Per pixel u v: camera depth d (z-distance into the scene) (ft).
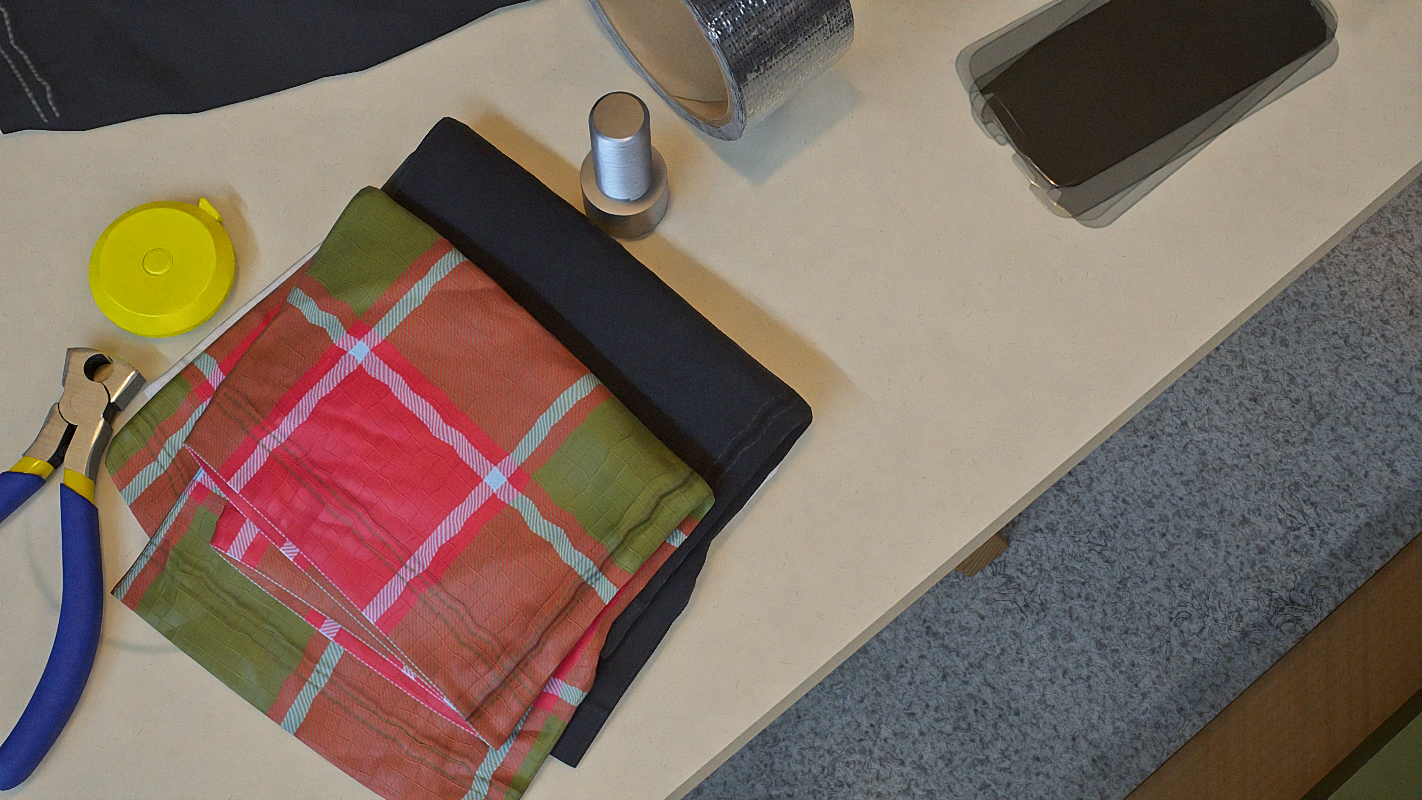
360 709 2.106
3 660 2.139
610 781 2.102
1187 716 4.676
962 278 2.281
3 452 2.211
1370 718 4.650
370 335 2.167
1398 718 4.483
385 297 2.177
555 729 2.083
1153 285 2.279
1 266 2.280
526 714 2.090
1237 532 4.815
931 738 4.657
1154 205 2.310
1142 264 2.287
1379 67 2.367
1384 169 2.326
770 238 2.295
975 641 4.729
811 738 4.656
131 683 2.132
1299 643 4.710
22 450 2.212
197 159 2.323
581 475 2.103
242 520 2.144
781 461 2.212
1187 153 2.328
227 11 2.371
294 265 2.277
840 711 4.676
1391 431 4.896
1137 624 4.743
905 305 2.270
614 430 2.105
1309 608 4.757
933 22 2.383
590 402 2.118
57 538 2.181
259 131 2.335
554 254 2.216
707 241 2.294
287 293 2.245
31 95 2.314
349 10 2.365
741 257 2.288
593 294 2.200
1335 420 4.904
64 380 2.197
